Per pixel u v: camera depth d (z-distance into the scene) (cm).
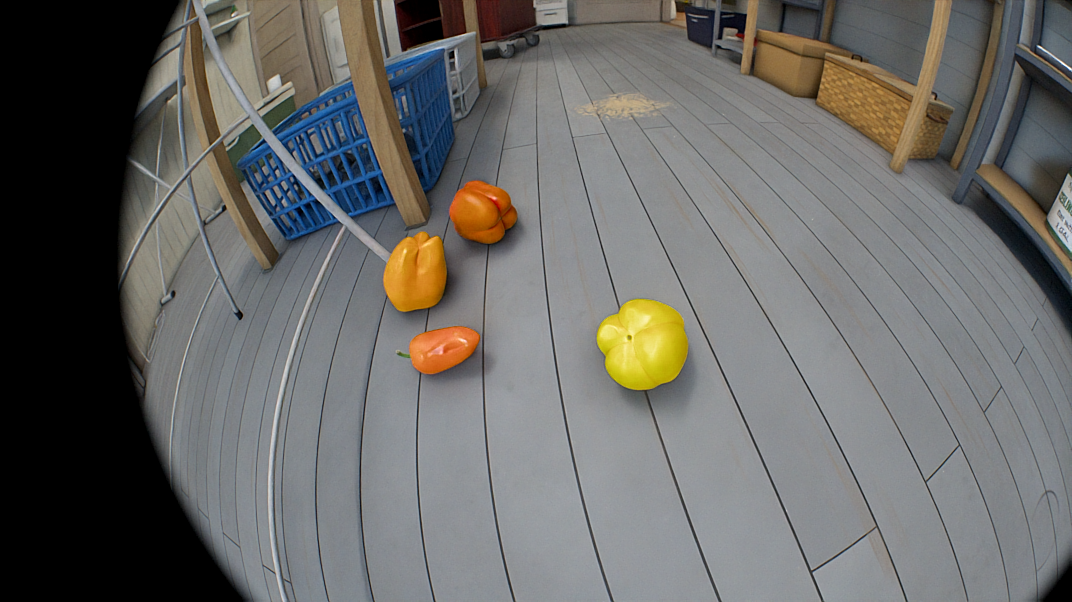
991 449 20.1
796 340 35.9
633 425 29.1
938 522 16.5
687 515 22.7
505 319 37.5
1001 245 50.5
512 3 155.2
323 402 25.3
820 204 56.6
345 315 35.5
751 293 41.2
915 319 37.0
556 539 20.6
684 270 44.0
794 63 103.7
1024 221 40.9
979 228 55.0
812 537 19.7
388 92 36.7
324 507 15.9
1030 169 49.2
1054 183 40.0
